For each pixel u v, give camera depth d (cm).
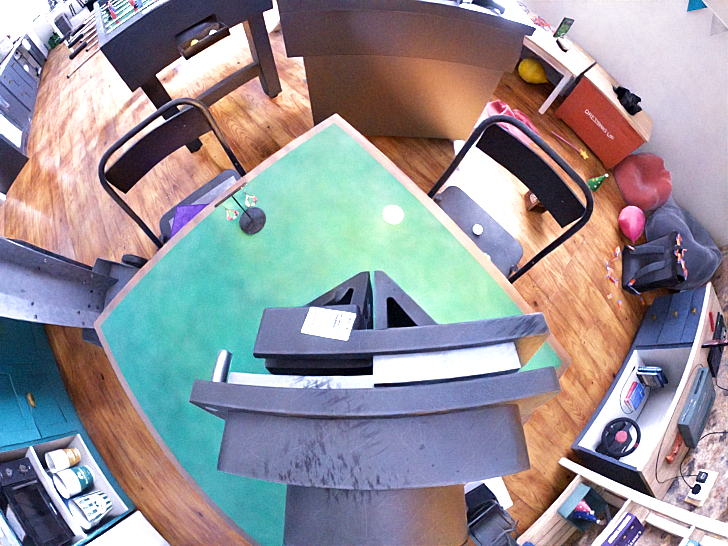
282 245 52.2
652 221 135.8
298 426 6.2
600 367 120.2
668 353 90.7
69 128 146.2
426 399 6.1
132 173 63.4
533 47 130.1
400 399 6.2
